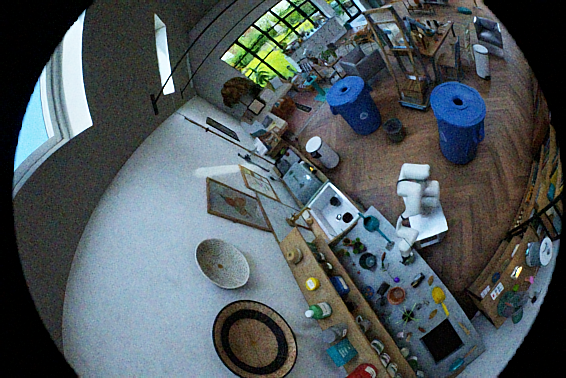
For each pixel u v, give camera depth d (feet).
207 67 13.944
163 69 5.357
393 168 7.282
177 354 0.928
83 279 0.664
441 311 2.244
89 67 0.717
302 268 3.208
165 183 2.804
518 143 2.103
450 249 4.359
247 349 1.449
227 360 1.120
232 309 1.730
